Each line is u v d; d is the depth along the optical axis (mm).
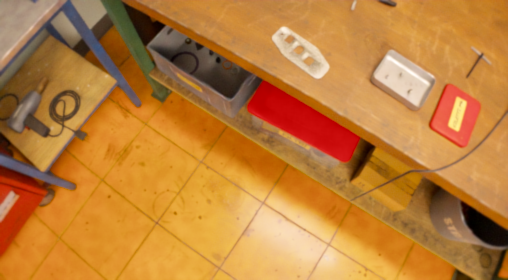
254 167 1476
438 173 551
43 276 1300
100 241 1361
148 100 1595
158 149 1508
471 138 572
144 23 1497
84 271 1314
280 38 644
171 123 1552
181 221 1394
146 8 696
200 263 1333
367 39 648
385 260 1326
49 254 1335
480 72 623
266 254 1345
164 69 1308
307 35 651
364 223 1383
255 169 1473
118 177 1462
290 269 1322
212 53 1375
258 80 1280
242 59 640
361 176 1104
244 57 634
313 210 1407
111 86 1300
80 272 1312
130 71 1654
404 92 605
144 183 1452
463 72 622
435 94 605
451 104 586
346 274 1310
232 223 1391
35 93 1217
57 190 1439
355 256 1335
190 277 1312
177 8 678
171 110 1575
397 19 667
